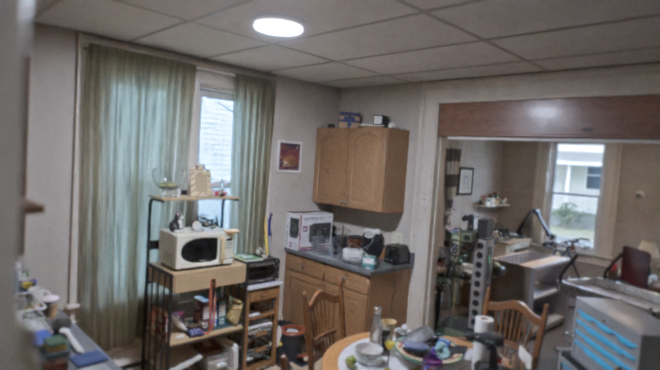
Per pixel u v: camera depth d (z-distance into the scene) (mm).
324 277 4241
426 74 3853
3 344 453
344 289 4033
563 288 4457
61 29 3082
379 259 4307
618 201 6548
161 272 3285
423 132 4166
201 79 3798
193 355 3454
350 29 2685
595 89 3181
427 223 4133
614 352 2386
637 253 5086
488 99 3737
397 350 2450
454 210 6536
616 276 5636
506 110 3666
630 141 3095
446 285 4438
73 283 3240
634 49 2684
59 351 1823
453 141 6439
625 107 3086
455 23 2430
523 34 2531
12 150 445
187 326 3391
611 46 2661
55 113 3099
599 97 3197
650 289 5181
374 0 2164
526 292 4967
